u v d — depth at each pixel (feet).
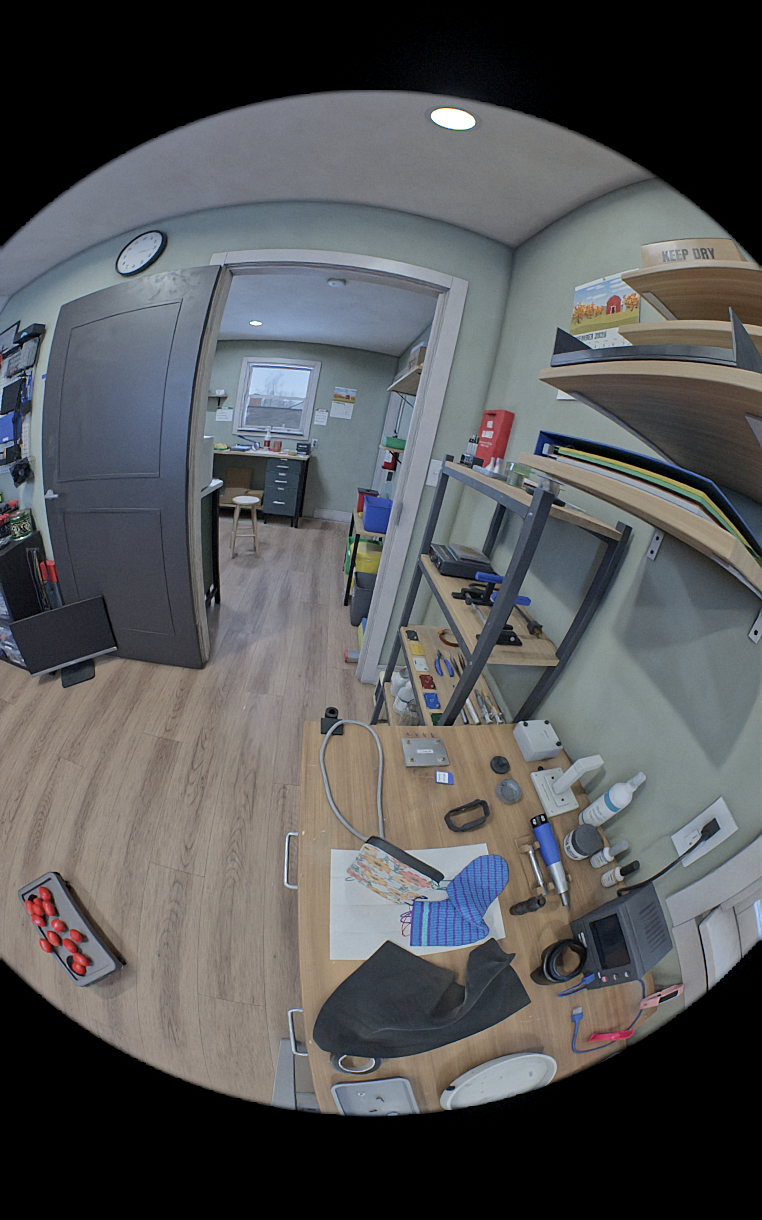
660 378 0.445
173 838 2.719
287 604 7.835
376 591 5.123
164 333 2.483
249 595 7.840
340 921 0.851
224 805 3.373
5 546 2.888
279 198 1.555
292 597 8.160
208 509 5.939
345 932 0.808
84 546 3.741
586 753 1.688
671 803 0.919
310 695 5.477
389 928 0.844
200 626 5.164
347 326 7.890
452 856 1.185
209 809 3.252
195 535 4.339
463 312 2.933
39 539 3.646
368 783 1.510
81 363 2.265
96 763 3.097
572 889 0.960
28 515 3.262
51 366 2.044
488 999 0.480
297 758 4.323
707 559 0.996
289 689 5.491
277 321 7.618
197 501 4.165
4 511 3.052
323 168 0.973
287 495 11.967
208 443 4.767
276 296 5.499
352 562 7.683
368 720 5.242
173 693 4.713
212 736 4.255
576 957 0.580
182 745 3.949
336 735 1.749
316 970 0.625
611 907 0.638
